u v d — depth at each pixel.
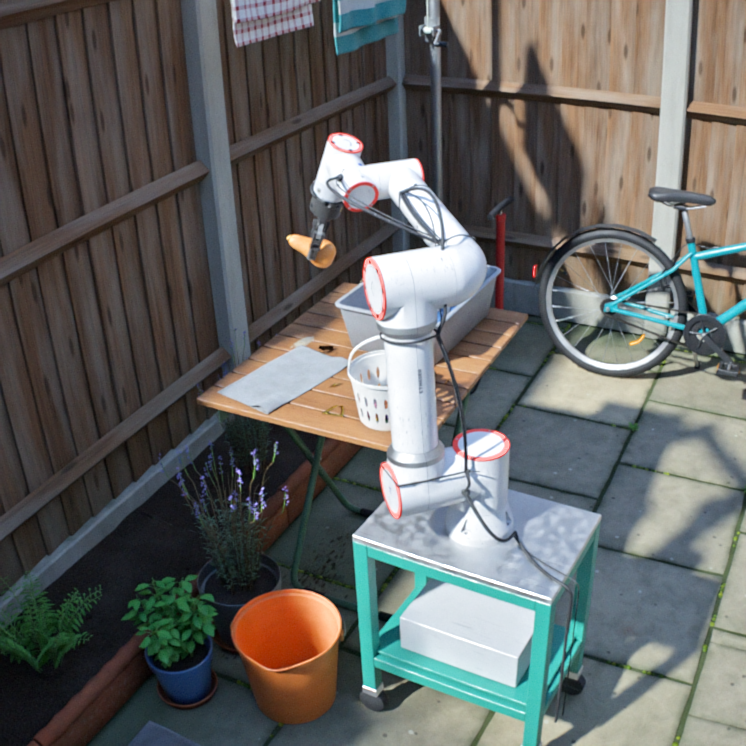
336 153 2.049
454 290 1.717
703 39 3.348
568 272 4.073
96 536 2.754
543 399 3.584
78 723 2.148
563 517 2.033
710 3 3.272
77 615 2.488
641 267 3.907
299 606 2.341
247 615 2.286
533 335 4.052
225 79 2.948
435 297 1.711
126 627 2.443
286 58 3.230
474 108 3.913
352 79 3.681
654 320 3.496
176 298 2.948
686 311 3.434
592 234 3.527
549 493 3.057
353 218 3.939
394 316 1.710
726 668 2.330
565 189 3.899
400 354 1.751
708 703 2.230
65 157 2.385
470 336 2.481
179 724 2.249
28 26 2.148
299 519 2.988
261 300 3.416
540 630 1.859
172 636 2.166
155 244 2.807
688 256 3.378
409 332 1.718
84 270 2.546
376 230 4.158
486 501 1.919
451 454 1.895
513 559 1.919
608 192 3.817
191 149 2.873
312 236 2.205
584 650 2.433
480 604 2.160
